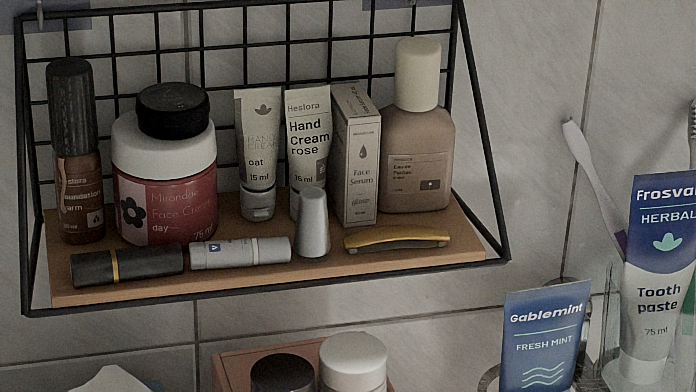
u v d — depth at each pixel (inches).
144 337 33.91
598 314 37.14
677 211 32.40
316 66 31.10
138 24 29.52
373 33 30.76
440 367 36.77
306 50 30.83
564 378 34.13
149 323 33.73
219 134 31.42
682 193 32.23
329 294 34.59
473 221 31.64
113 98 29.96
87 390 30.44
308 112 29.60
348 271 29.37
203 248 28.71
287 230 30.45
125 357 34.10
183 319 33.91
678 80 33.71
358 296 34.85
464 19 30.52
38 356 33.45
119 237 29.99
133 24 29.50
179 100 28.57
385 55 31.38
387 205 30.98
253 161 29.88
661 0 32.38
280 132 31.78
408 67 29.42
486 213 34.44
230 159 31.84
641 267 32.90
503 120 33.09
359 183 30.05
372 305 35.11
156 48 29.68
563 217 35.10
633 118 33.98
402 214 31.19
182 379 34.89
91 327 33.38
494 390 37.69
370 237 29.55
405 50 29.36
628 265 32.91
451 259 29.87
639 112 33.93
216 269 29.02
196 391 35.28
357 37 30.61
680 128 34.50
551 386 34.02
